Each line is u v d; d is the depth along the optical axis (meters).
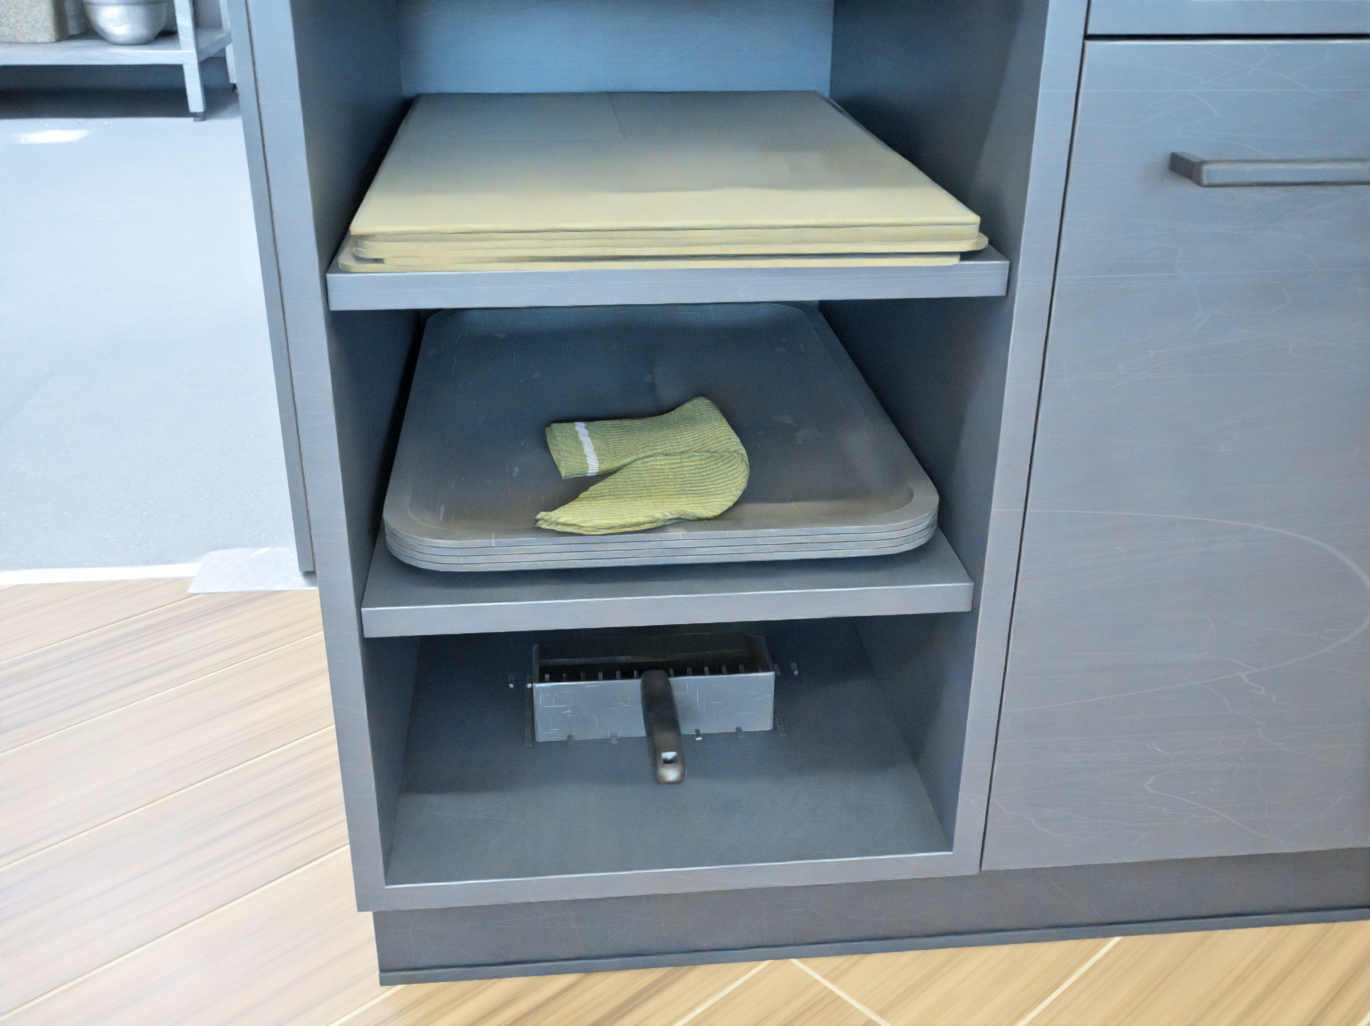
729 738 0.977
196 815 1.092
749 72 1.135
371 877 0.829
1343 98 0.684
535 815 0.896
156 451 1.770
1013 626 0.798
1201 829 0.878
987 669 0.809
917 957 0.955
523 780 0.930
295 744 1.181
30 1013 0.903
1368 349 0.745
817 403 1.010
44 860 1.042
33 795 1.114
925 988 0.929
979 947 0.964
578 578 0.798
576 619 0.781
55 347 2.148
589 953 0.936
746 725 0.983
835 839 0.876
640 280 0.700
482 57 1.109
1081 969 0.947
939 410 0.858
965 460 0.808
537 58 1.114
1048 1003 0.918
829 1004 0.915
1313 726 0.851
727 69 1.133
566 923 0.923
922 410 0.897
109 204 3.056
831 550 0.789
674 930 0.935
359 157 0.834
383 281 0.687
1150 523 0.777
